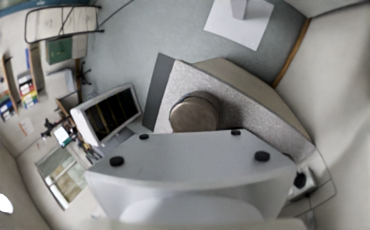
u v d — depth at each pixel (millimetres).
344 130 196
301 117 489
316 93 414
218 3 835
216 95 376
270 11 700
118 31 1311
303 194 247
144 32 1223
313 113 403
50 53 974
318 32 420
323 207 148
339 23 192
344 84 224
